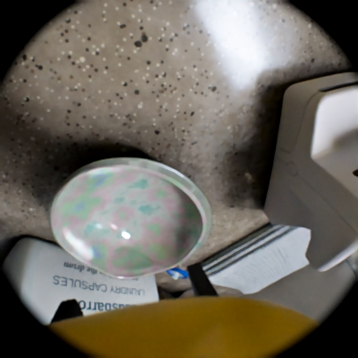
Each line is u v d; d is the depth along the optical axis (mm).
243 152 143
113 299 160
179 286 324
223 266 258
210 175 150
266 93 114
